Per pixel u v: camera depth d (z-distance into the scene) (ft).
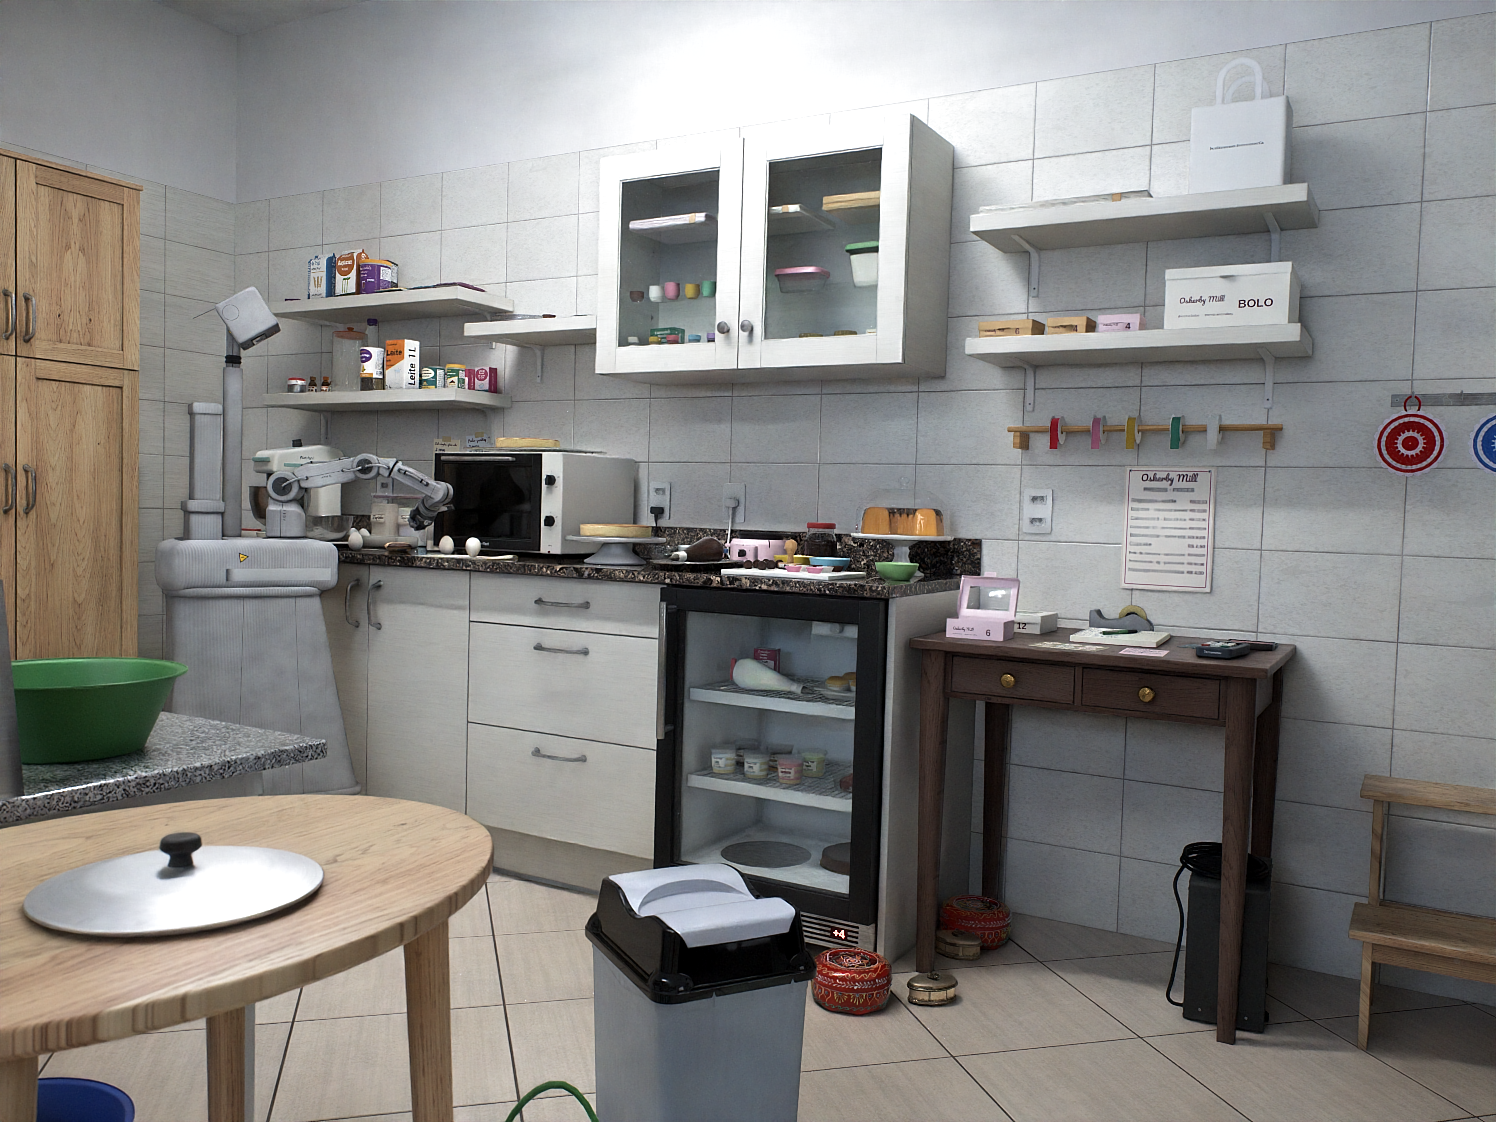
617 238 11.242
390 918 2.856
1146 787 9.977
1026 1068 7.596
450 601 11.216
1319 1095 7.350
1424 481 8.918
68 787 3.754
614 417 12.567
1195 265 9.675
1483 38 8.659
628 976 5.724
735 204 10.602
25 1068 2.351
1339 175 9.143
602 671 10.362
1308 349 9.016
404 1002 8.317
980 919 9.591
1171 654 8.397
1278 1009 8.632
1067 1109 7.085
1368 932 7.902
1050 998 8.711
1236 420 9.554
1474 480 8.761
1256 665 7.894
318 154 14.669
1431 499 8.899
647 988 5.514
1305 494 9.320
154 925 2.676
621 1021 5.935
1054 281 10.243
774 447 11.632
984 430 10.584
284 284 15.027
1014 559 10.481
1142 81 9.840
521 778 10.846
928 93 10.763
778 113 11.518
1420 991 9.021
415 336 13.943
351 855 3.348
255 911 2.792
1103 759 10.146
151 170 14.438
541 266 12.994
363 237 14.319
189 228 14.903
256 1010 8.120
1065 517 10.250
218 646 10.515
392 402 13.006
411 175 13.912
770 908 5.825
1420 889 9.003
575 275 12.769
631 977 5.690
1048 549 10.330
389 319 14.025
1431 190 8.846
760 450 11.710
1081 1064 7.674
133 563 12.808
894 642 9.005
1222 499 9.621
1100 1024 8.289
